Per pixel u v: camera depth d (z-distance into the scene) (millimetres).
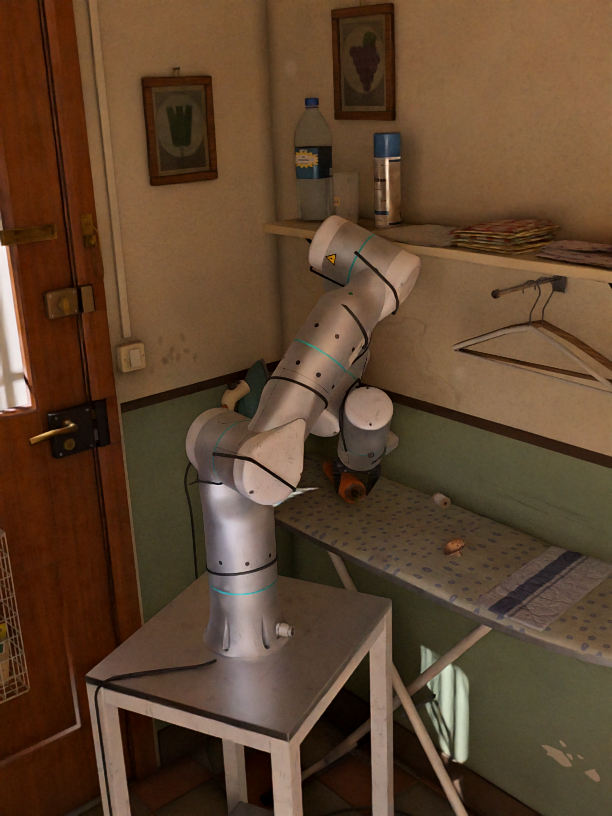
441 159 2040
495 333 1924
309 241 2219
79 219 2133
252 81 2368
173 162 2267
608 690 2051
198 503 2565
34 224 2083
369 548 2012
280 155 2437
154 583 2529
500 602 1779
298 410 1540
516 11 1813
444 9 1938
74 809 2529
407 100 2072
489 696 2341
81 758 2506
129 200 2221
